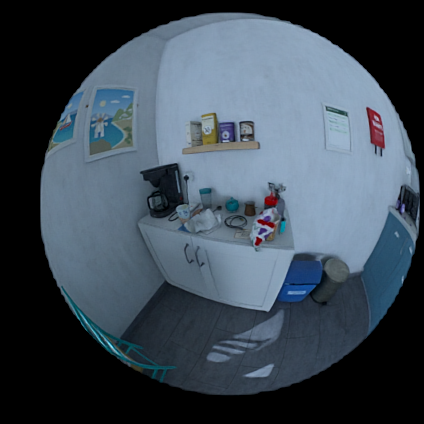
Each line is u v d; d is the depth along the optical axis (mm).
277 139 684
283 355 378
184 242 667
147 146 842
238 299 792
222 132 653
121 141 591
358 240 707
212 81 615
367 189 558
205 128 688
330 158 611
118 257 626
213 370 303
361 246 709
